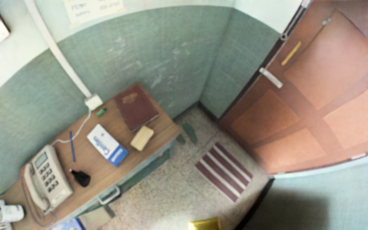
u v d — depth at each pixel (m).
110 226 0.687
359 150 0.257
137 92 0.460
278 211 0.635
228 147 1.281
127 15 0.264
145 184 0.976
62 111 0.301
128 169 0.328
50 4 0.098
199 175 1.091
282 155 0.838
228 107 1.101
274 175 1.043
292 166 0.789
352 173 0.274
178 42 0.507
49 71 0.195
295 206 0.536
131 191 0.917
